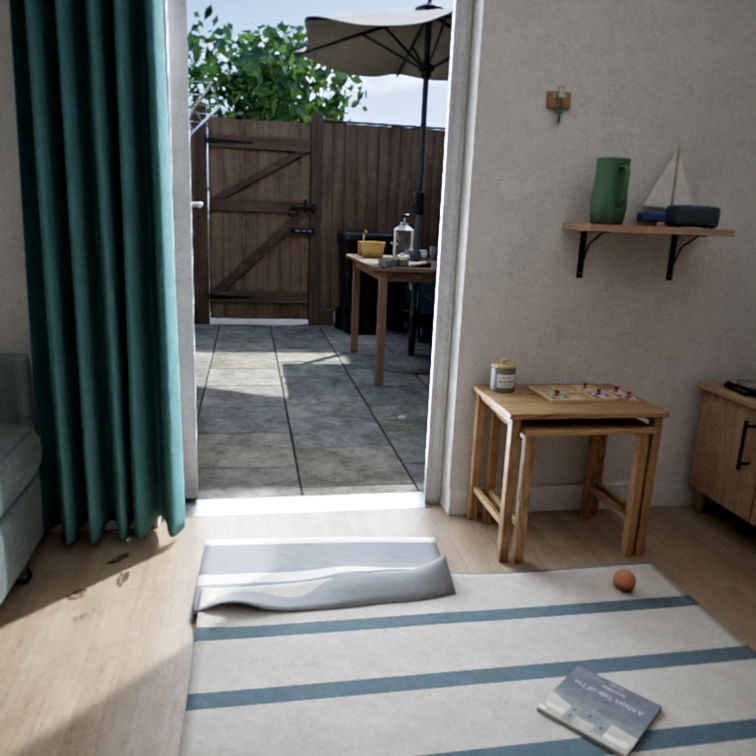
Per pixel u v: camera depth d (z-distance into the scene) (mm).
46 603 1825
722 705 1538
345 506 2494
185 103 2163
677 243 2385
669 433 2567
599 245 2334
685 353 2496
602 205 2139
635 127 2257
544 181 2245
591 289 2368
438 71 4979
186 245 2267
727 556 2248
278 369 4617
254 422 3437
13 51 1807
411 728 1429
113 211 1947
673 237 2371
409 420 3581
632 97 2231
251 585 1930
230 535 2246
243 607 1828
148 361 2117
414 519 2422
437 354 2419
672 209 2191
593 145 2246
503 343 2357
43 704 1460
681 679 1620
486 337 2341
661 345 2471
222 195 5990
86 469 2024
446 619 1819
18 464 1781
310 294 6338
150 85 1828
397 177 6233
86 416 1989
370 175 6180
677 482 2609
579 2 2128
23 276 2028
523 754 1372
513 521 2163
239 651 1652
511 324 2346
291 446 3113
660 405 2530
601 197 2138
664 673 1639
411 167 6233
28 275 1948
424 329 5669
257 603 1814
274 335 5812
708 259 2422
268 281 6269
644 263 2381
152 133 1859
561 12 2125
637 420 2180
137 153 1944
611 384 2432
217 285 6193
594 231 2219
